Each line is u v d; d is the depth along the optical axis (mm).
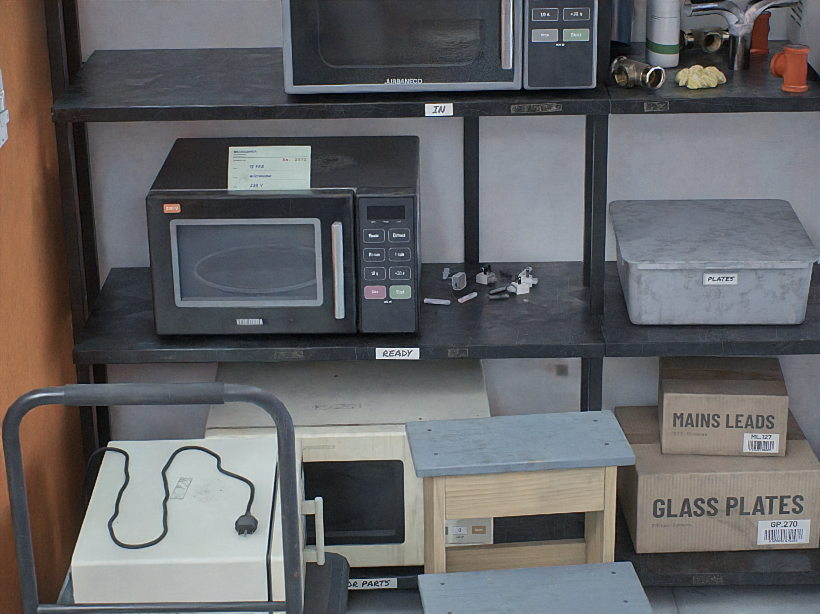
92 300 3581
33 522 3205
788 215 3534
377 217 3215
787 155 3663
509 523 3648
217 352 3289
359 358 3292
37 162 3280
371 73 3113
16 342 3091
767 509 3494
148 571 2821
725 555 3508
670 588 3551
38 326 3269
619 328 3348
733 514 3495
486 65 3110
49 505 3343
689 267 3293
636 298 3335
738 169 3674
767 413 3494
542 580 3124
